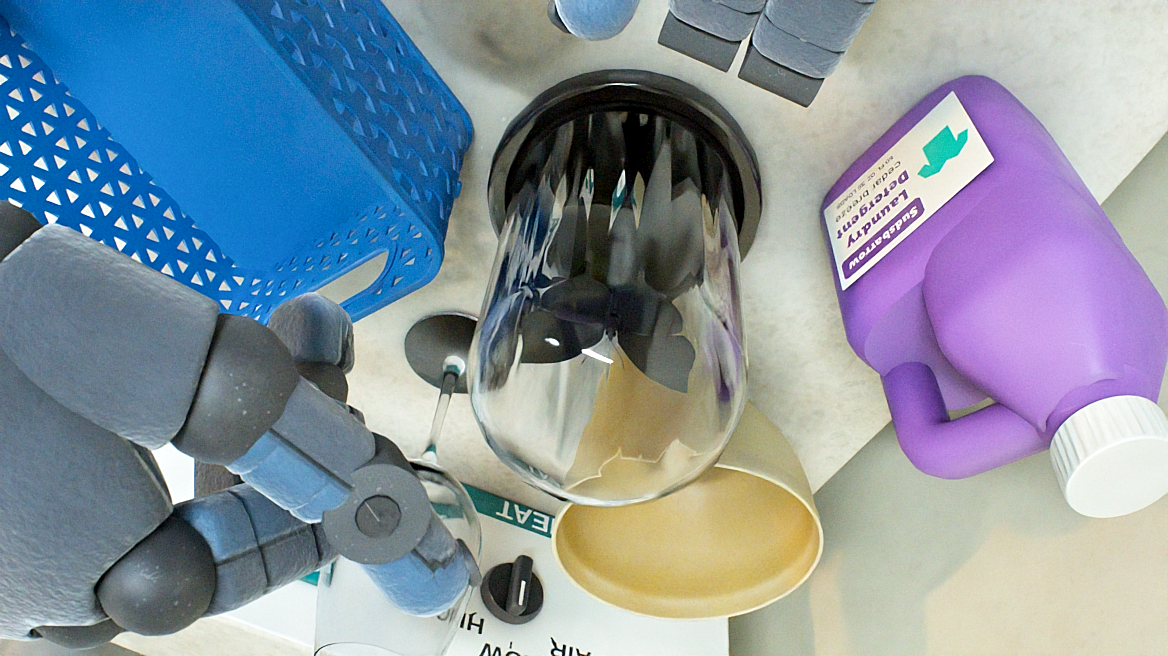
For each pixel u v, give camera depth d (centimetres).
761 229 49.1
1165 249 52.2
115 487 11.1
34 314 10.3
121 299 11.1
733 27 17.3
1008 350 31.0
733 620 85.6
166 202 49.3
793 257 50.1
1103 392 28.3
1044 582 51.3
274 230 50.8
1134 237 55.3
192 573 11.8
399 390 59.4
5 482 10.2
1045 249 30.5
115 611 11.3
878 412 57.5
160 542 11.6
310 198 49.1
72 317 10.6
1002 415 32.3
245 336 12.4
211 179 48.7
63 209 42.8
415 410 60.6
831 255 44.0
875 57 42.1
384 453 13.9
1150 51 40.1
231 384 12.0
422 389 59.2
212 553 12.4
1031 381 30.2
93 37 43.3
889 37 41.4
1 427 10.1
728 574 57.2
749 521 58.3
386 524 13.5
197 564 12.0
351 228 48.4
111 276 11.2
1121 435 26.4
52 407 10.6
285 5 34.0
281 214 50.0
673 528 59.9
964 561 59.0
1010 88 42.4
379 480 13.3
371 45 43.0
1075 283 29.6
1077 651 46.6
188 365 11.6
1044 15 39.7
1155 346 30.3
